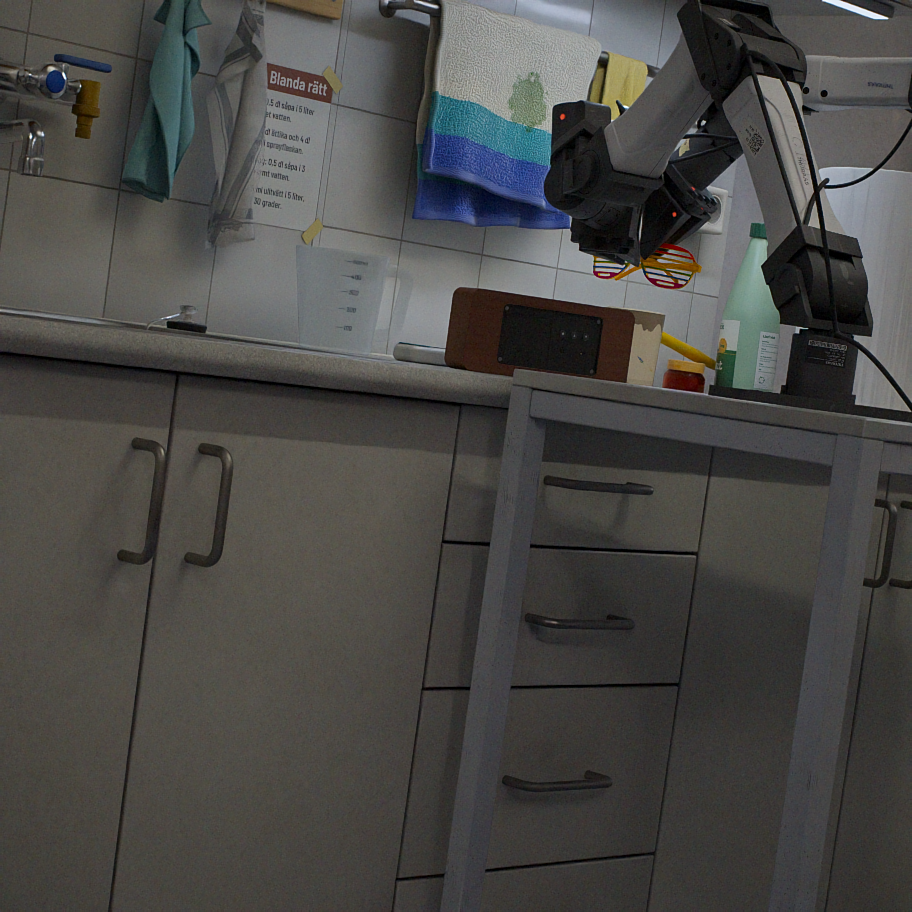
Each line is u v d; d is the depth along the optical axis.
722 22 2.247
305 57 2.746
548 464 2.295
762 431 1.919
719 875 2.595
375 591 2.146
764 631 2.594
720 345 3.204
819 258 2.105
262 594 2.046
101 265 2.573
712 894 2.590
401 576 2.168
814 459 1.874
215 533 1.948
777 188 2.165
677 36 3.230
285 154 2.743
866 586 2.704
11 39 2.449
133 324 2.492
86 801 1.934
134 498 1.929
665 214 2.673
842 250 2.122
